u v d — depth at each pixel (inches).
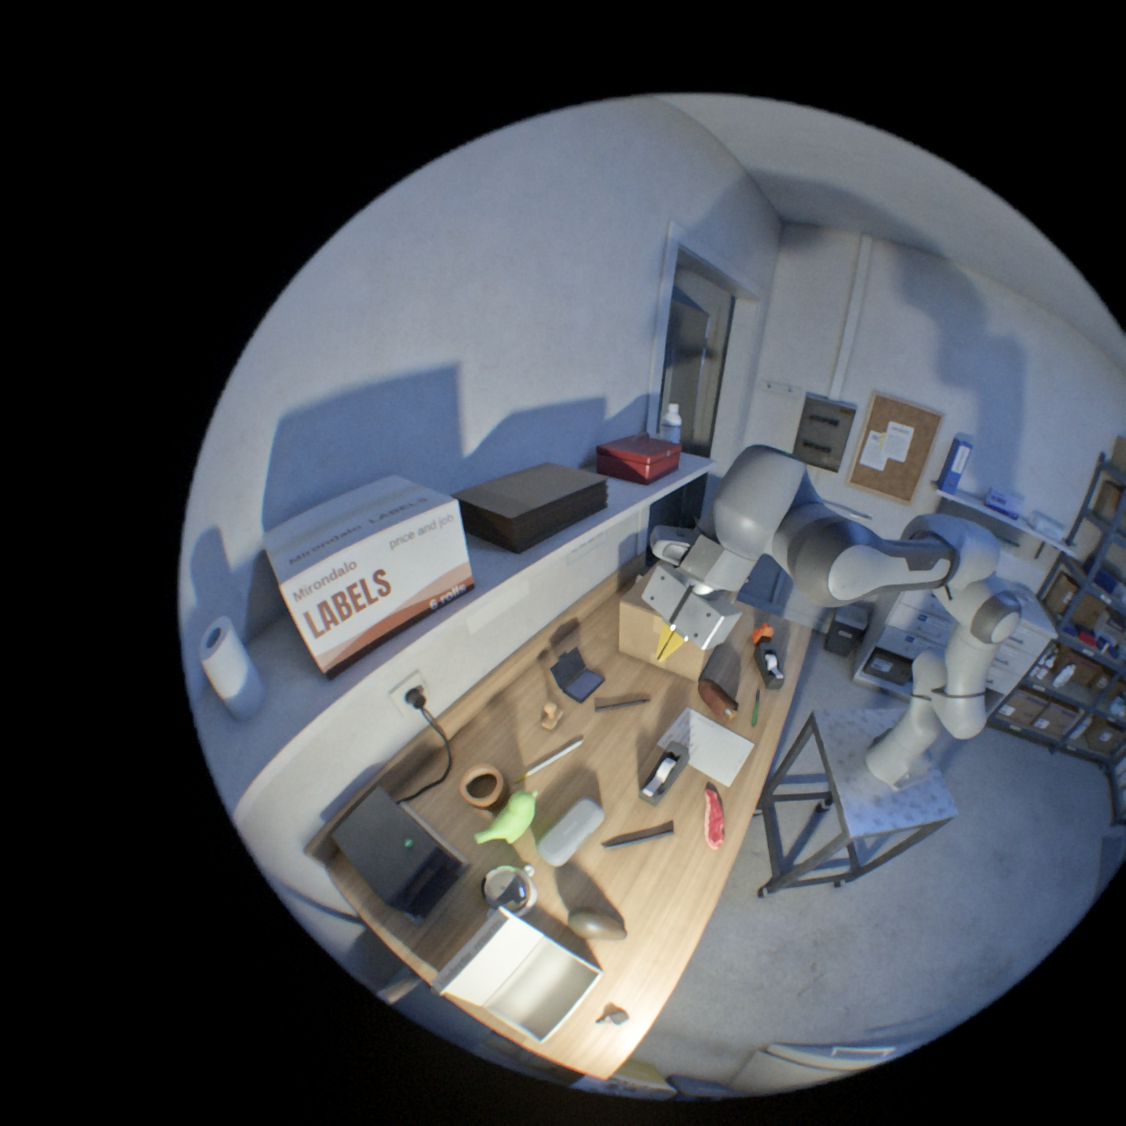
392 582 14.71
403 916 17.27
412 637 15.92
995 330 52.76
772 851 50.33
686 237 35.09
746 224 46.52
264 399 9.19
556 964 18.08
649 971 18.92
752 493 15.69
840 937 43.96
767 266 62.21
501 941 15.73
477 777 28.87
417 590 16.18
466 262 16.64
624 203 24.60
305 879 14.42
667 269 35.51
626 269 30.56
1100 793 59.98
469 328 20.10
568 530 26.65
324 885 16.73
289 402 11.08
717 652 47.75
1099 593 53.73
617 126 15.22
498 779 28.12
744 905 48.93
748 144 27.10
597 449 36.06
